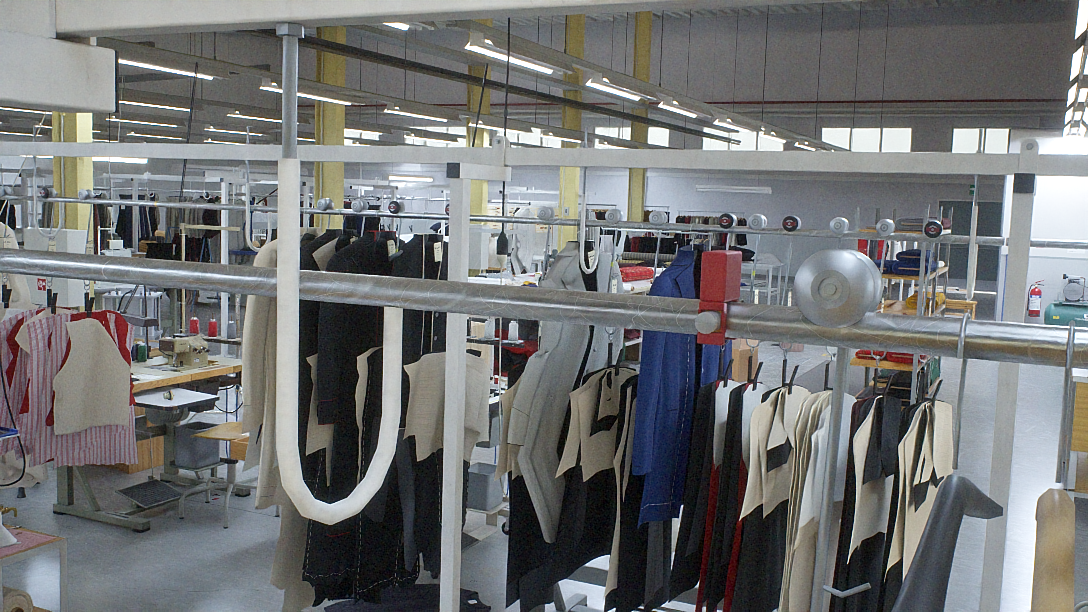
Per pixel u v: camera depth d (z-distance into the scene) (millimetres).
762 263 18830
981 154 2978
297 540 4175
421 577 5066
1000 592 2785
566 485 3579
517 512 3733
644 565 3636
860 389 10757
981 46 24284
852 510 3211
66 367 4673
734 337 725
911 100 24922
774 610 3908
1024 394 10830
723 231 3454
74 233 8829
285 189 716
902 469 3068
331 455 4051
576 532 3607
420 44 13333
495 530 5677
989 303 21719
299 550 4189
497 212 19922
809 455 3269
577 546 3621
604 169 28522
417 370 3763
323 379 3848
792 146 26314
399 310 846
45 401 4618
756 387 3458
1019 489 7072
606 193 28552
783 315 704
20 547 4074
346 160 3909
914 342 668
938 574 582
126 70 27123
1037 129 14383
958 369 12404
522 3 620
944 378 11694
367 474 840
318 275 870
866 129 25626
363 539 4008
